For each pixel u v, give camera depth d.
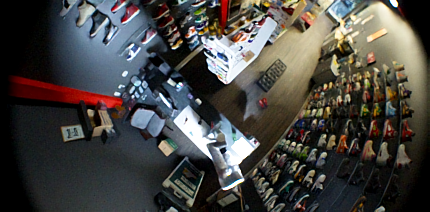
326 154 0.959
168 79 1.451
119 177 0.793
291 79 2.520
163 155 1.982
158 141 2.236
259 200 1.422
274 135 2.430
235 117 2.459
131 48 1.009
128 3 0.526
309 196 0.780
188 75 2.523
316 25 2.717
